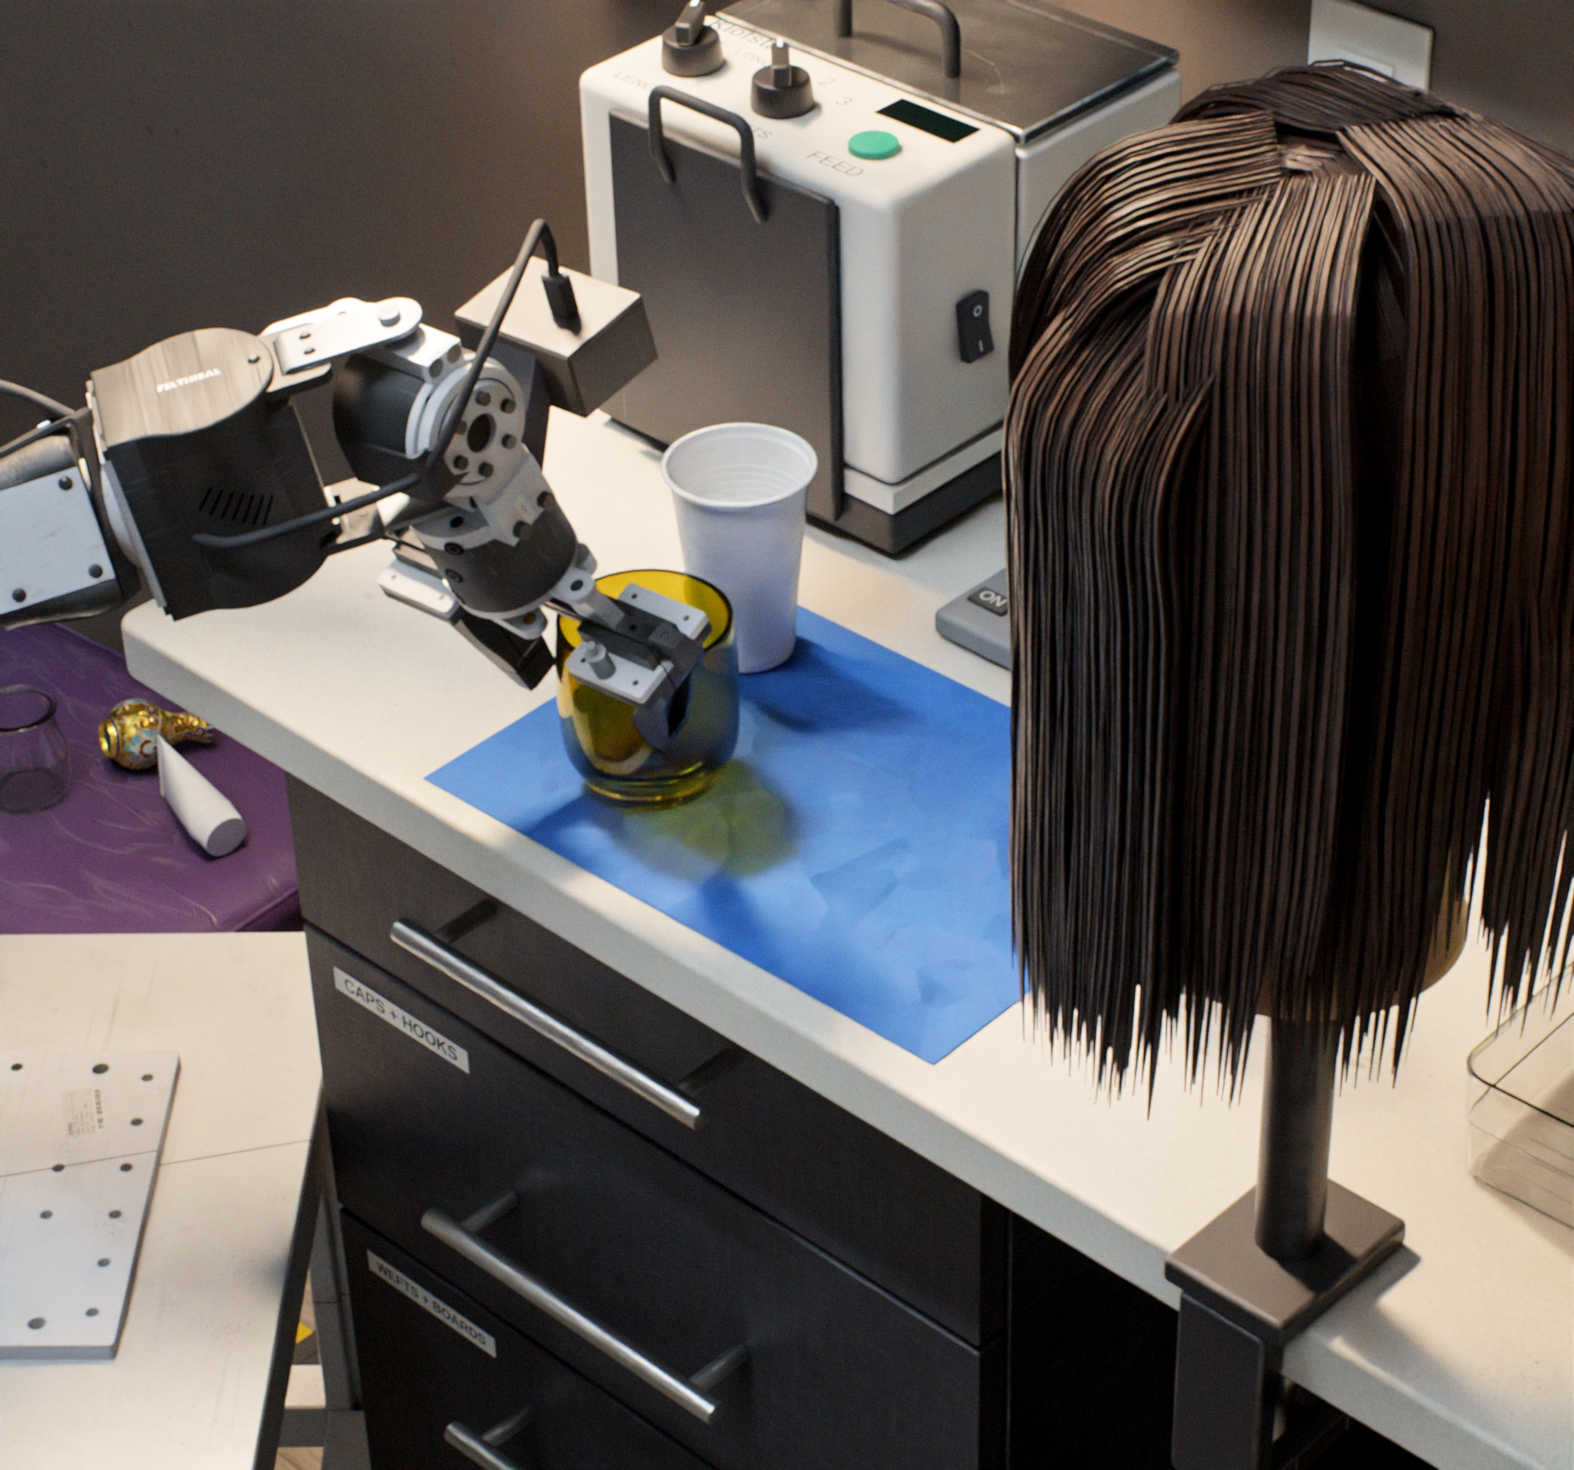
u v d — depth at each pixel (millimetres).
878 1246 1681
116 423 1431
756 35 1839
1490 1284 1403
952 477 1813
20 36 2691
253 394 1428
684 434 1862
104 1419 1814
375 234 2491
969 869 1613
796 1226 1722
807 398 1782
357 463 1475
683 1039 1719
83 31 2631
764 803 1655
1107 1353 1751
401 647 1762
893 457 1775
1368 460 1123
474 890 1791
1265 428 1107
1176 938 1231
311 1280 2216
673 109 1777
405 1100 1930
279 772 2624
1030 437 1164
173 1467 1787
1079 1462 1773
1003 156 1743
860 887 1605
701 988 1569
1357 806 1184
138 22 2577
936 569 1805
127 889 2518
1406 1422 1368
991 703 1713
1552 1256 1414
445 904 1815
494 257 2409
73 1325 1852
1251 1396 1399
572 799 1660
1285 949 1211
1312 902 1193
